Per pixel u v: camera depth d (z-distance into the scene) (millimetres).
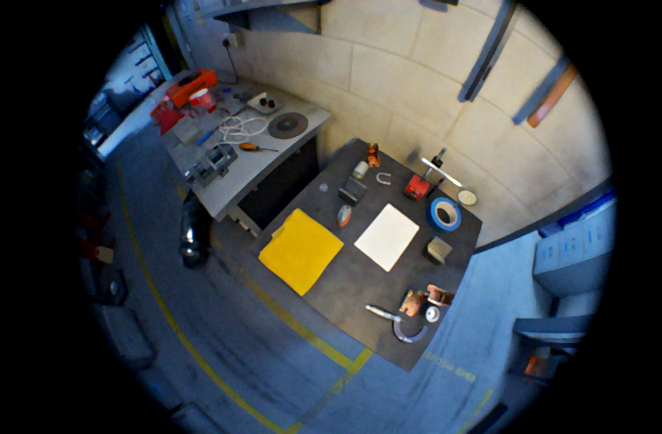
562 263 944
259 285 1216
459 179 597
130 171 1601
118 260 1093
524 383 783
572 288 892
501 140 388
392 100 540
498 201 529
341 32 426
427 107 481
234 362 939
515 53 205
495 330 1090
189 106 799
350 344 1079
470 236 546
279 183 860
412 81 444
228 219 1417
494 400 770
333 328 1124
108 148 1853
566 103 183
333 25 415
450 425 718
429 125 525
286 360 998
